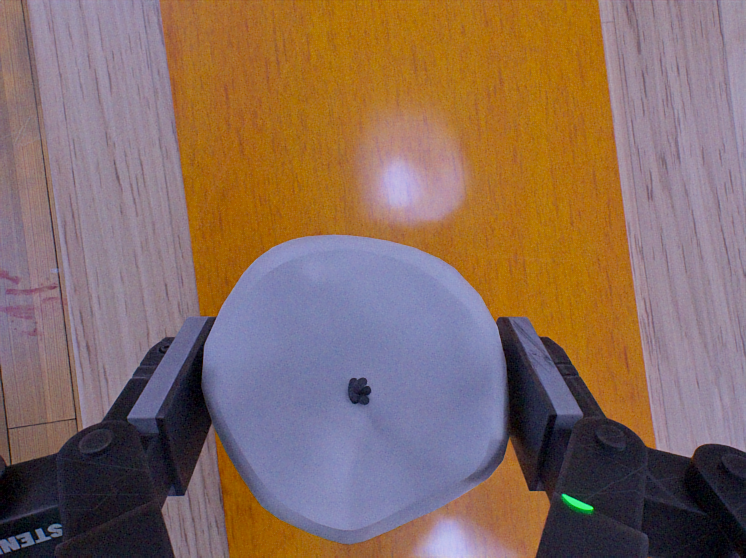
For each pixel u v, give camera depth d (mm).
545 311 182
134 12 172
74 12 170
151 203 171
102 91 170
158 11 173
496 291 181
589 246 184
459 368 108
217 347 98
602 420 87
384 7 179
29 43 1006
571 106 185
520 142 183
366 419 109
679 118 190
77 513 68
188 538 170
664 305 188
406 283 109
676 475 82
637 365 185
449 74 181
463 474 104
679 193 189
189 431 99
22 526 74
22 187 999
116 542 60
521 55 183
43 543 77
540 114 184
